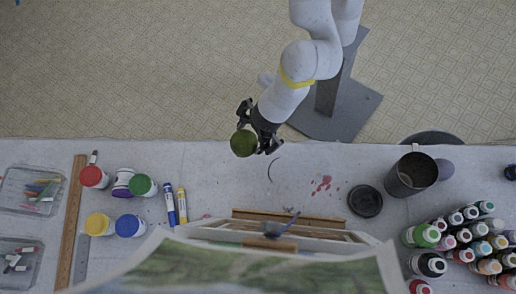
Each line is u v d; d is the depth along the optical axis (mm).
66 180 1083
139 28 2131
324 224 861
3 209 1078
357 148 1006
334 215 957
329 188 980
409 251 908
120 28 2148
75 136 1951
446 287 872
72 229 1025
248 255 418
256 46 1996
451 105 1755
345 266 397
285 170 1011
